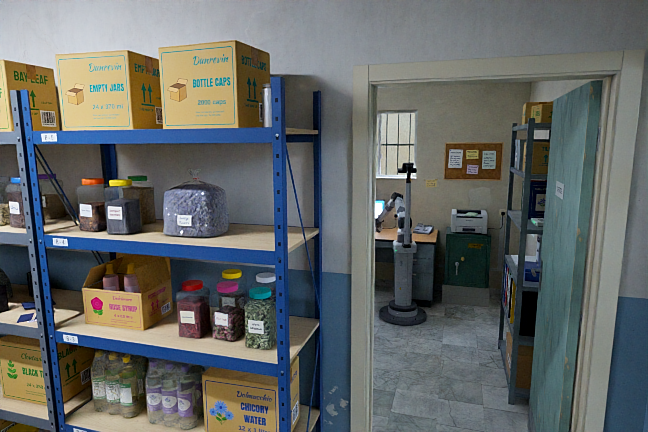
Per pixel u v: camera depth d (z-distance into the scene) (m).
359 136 1.820
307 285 2.011
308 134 1.884
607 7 1.513
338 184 1.892
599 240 1.638
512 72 1.619
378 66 1.753
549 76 1.593
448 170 5.110
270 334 1.715
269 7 1.855
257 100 1.682
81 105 1.762
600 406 1.716
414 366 3.572
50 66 2.231
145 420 1.993
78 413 2.047
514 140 3.556
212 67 1.570
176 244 1.643
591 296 1.701
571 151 1.940
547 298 2.333
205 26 1.953
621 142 1.554
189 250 1.630
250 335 1.716
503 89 4.819
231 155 2.017
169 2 1.985
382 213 4.832
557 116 2.317
